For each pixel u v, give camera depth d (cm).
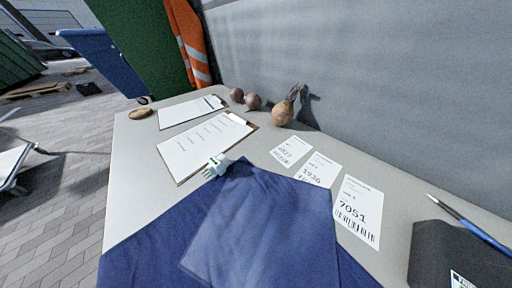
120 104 278.5
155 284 17.7
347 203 24.8
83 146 174.3
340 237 20.9
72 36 165.0
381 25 21.5
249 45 47.4
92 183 129.0
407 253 19.2
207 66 78.5
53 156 161.7
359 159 32.9
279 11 33.0
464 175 23.1
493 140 19.1
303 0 27.9
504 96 16.8
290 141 39.1
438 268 15.0
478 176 21.9
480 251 15.7
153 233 22.3
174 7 60.1
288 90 44.2
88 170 142.0
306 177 29.5
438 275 14.6
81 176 136.2
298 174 30.2
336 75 30.6
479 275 14.2
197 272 18.4
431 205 24.0
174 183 29.8
